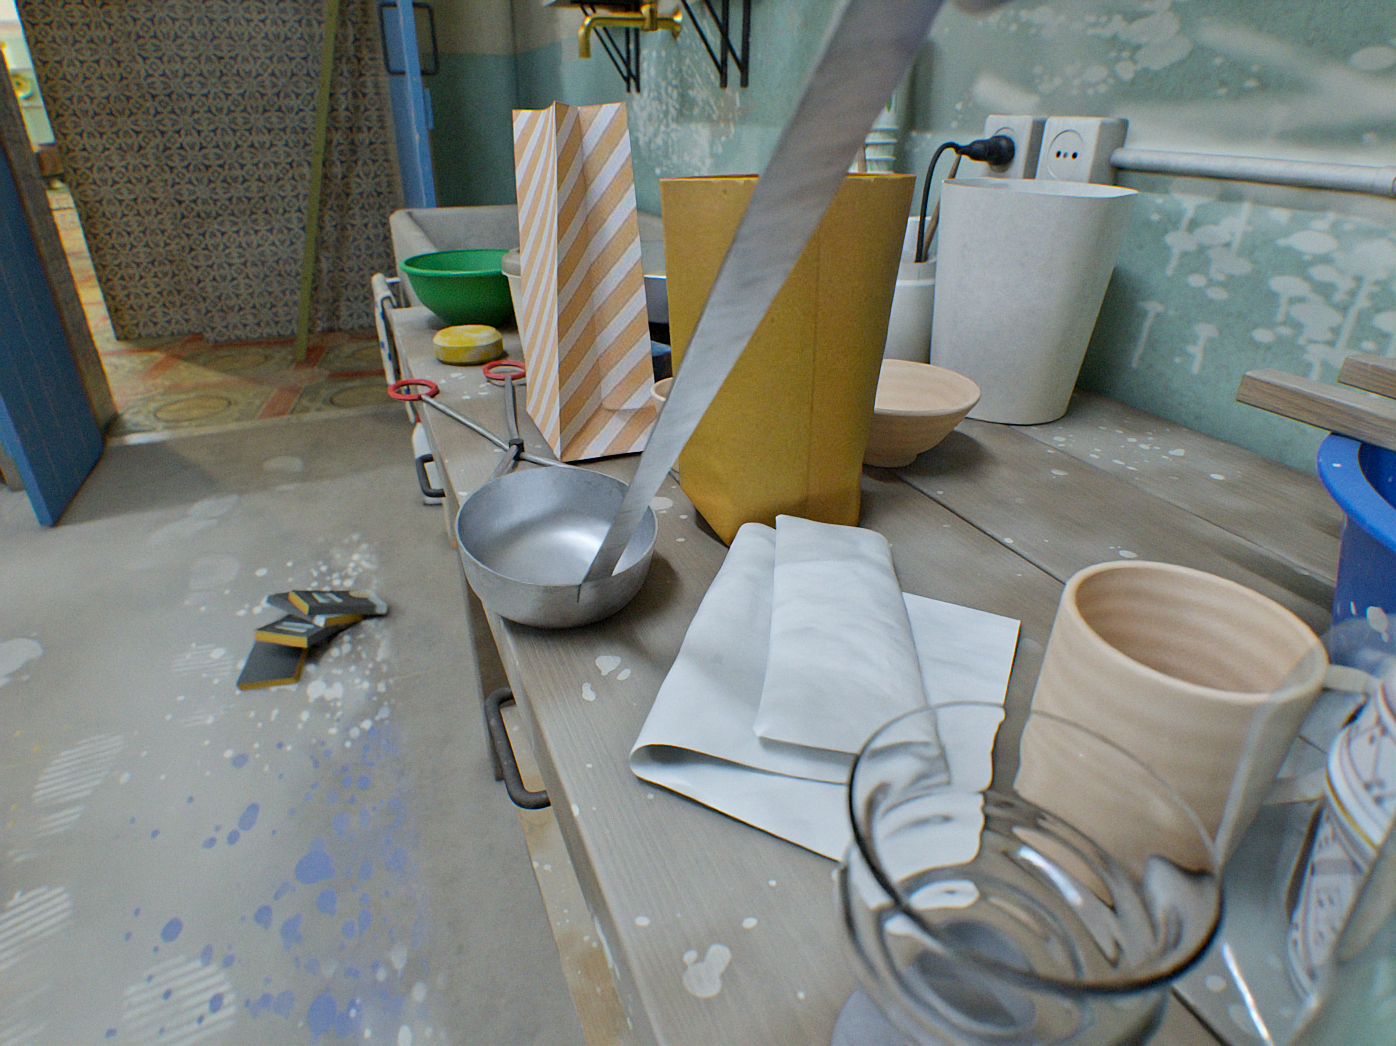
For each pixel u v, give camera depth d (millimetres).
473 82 2631
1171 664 298
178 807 1283
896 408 628
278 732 1447
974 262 621
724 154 1377
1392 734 189
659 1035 223
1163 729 232
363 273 4042
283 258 3865
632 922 254
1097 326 742
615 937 256
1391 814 187
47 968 1027
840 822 287
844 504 484
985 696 352
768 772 305
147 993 1003
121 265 3805
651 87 1618
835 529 444
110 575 1929
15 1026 957
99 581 1903
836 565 403
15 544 2062
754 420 441
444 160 2702
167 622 1754
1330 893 210
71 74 3410
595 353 574
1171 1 616
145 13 3241
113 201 3679
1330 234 545
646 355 569
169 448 2664
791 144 159
